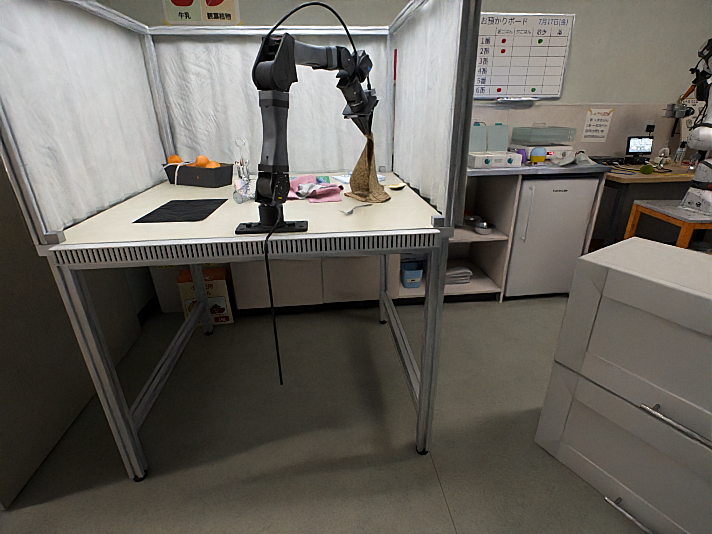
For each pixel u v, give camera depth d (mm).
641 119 2613
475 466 1317
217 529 1128
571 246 2305
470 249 2839
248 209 1214
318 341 2040
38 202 897
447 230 1012
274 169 931
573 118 2560
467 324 2179
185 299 2114
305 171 1866
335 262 2158
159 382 1431
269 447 1403
